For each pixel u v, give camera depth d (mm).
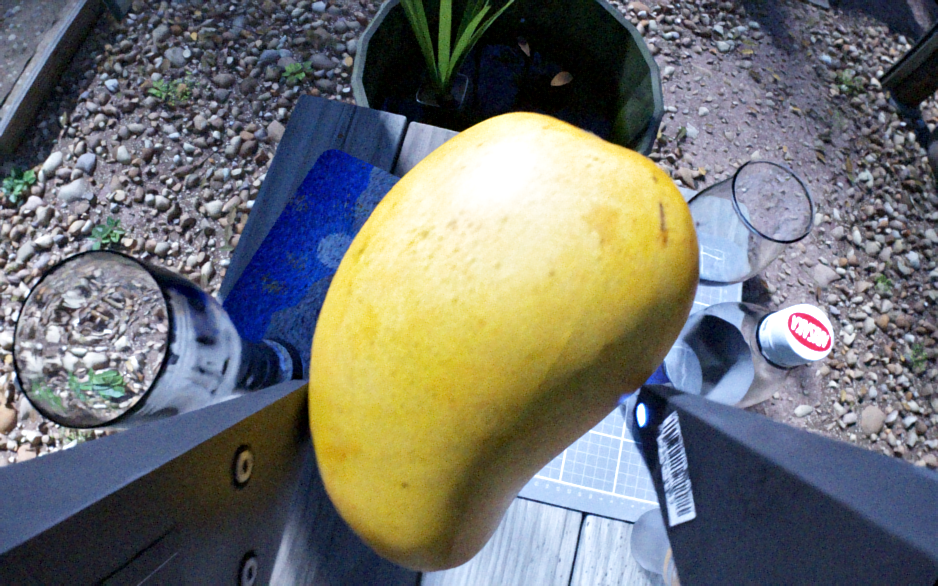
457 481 93
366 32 1009
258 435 88
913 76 1433
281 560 400
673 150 1423
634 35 1045
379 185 501
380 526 100
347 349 94
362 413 93
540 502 423
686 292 91
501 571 405
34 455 1097
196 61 1451
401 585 399
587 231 81
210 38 1463
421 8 950
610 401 94
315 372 103
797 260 1331
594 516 421
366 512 100
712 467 78
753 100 1488
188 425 77
